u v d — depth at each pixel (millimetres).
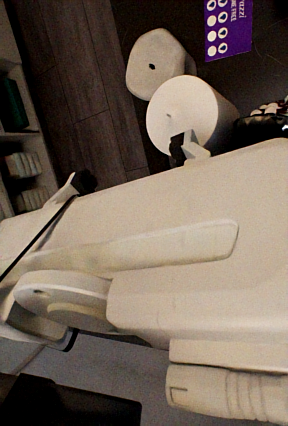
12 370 1749
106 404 69
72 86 1468
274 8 261
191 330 67
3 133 1317
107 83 1358
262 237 70
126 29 339
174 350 75
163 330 72
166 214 95
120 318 77
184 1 297
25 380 63
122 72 1299
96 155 1536
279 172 81
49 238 127
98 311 95
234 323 61
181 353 74
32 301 101
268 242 68
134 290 79
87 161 1583
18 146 1659
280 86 279
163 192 105
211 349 70
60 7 1354
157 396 1340
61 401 64
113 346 1805
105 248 104
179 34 310
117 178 1514
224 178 92
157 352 1647
